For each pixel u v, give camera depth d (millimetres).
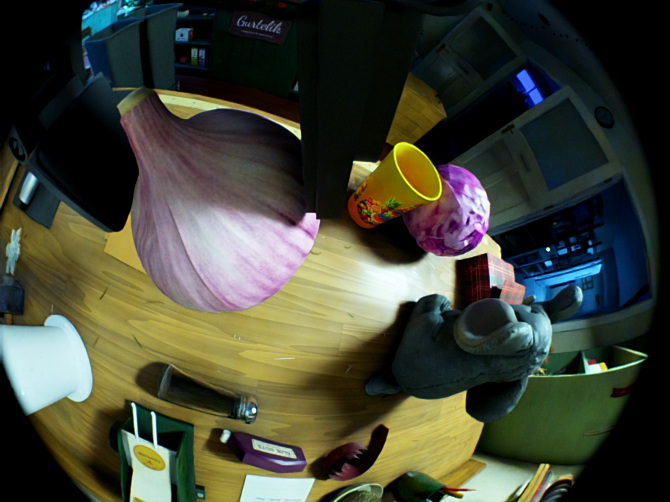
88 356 122
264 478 166
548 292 4208
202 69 1150
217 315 216
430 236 281
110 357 141
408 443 261
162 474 79
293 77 1281
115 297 165
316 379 240
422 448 268
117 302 165
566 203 908
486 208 238
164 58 649
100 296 154
